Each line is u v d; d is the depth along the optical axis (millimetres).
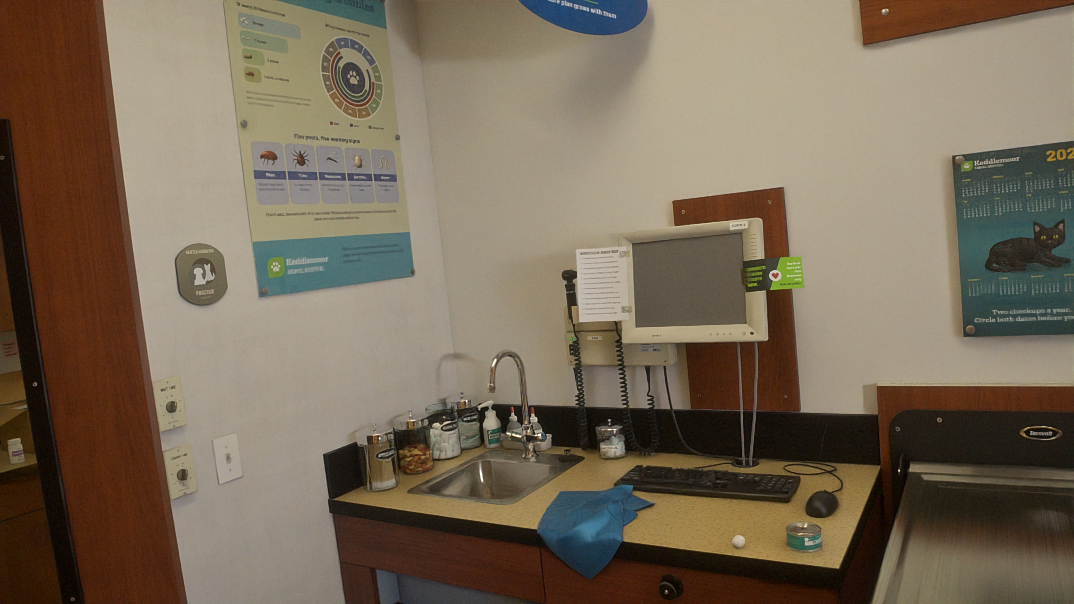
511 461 2242
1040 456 1635
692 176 2037
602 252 2018
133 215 1623
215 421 1773
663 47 2035
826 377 1908
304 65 2054
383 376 2270
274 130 1957
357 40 2233
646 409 2180
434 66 2463
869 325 1837
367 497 2037
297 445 1979
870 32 1737
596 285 2021
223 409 1793
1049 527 1365
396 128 2365
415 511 1885
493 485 2278
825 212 1862
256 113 1910
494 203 2399
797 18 1839
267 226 1925
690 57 1998
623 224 2165
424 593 2037
